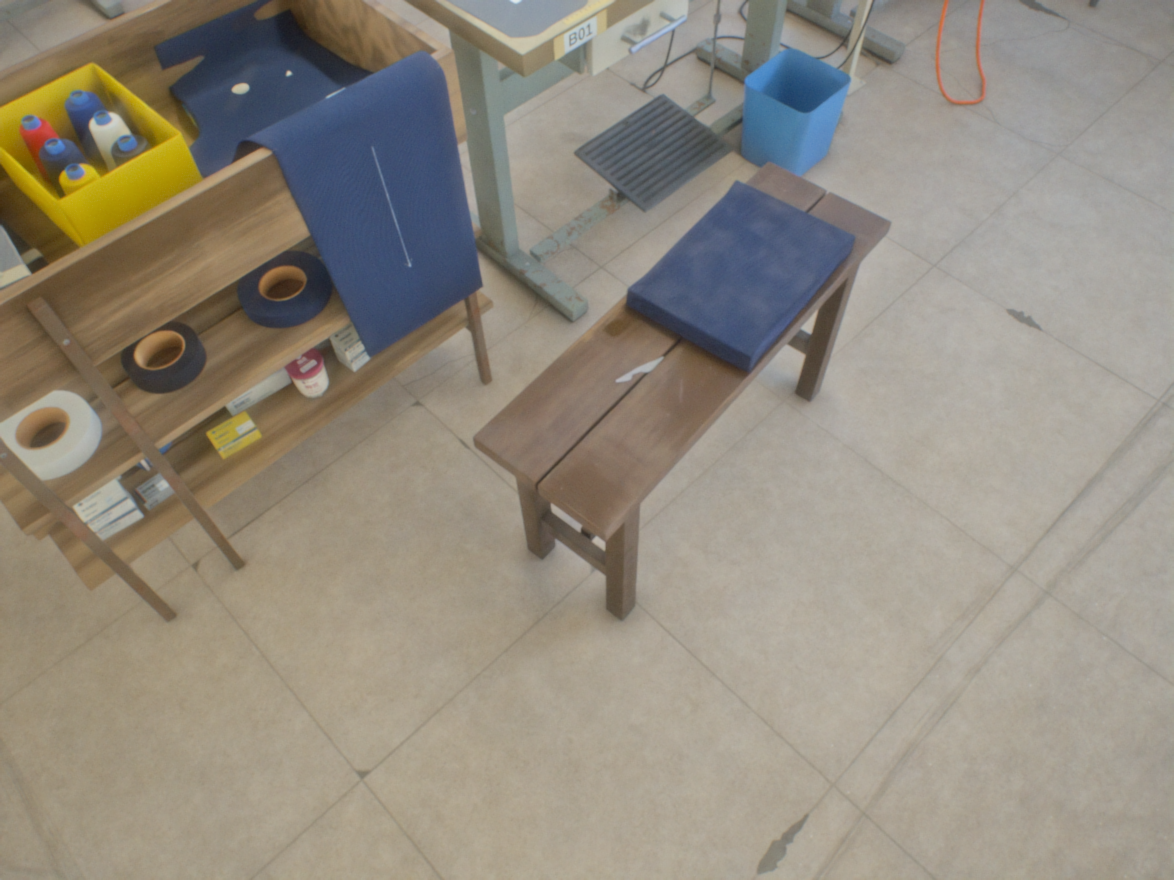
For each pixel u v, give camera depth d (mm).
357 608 1708
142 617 1708
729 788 1515
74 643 1682
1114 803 1488
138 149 1341
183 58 1557
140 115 1423
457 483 1854
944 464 1853
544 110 2513
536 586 1724
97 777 1548
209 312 1592
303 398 1733
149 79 1538
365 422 1944
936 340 2033
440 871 1455
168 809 1516
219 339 1557
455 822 1495
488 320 2095
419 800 1515
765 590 1709
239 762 1556
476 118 1851
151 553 1782
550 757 1549
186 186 1390
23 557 1783
